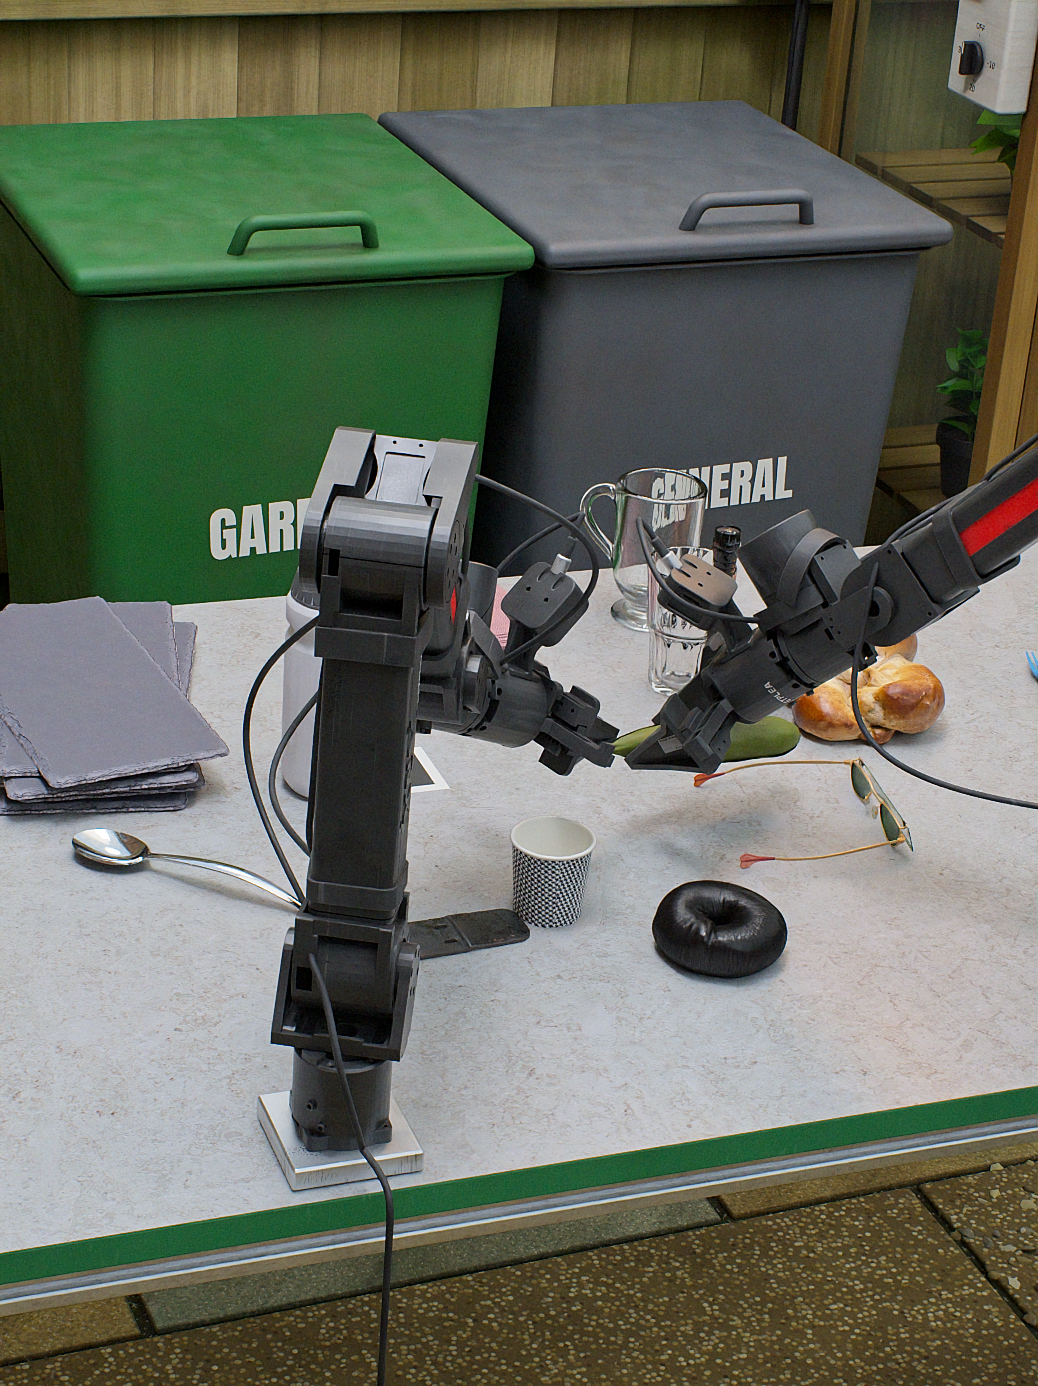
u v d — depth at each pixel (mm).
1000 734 2322
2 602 3424
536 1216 1765
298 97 3281
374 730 1627
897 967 1976
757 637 2030
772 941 1944
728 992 1931
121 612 2336
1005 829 2172
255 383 2740
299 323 2727
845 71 3389
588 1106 1795
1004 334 3102
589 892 2041
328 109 3307
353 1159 1700
